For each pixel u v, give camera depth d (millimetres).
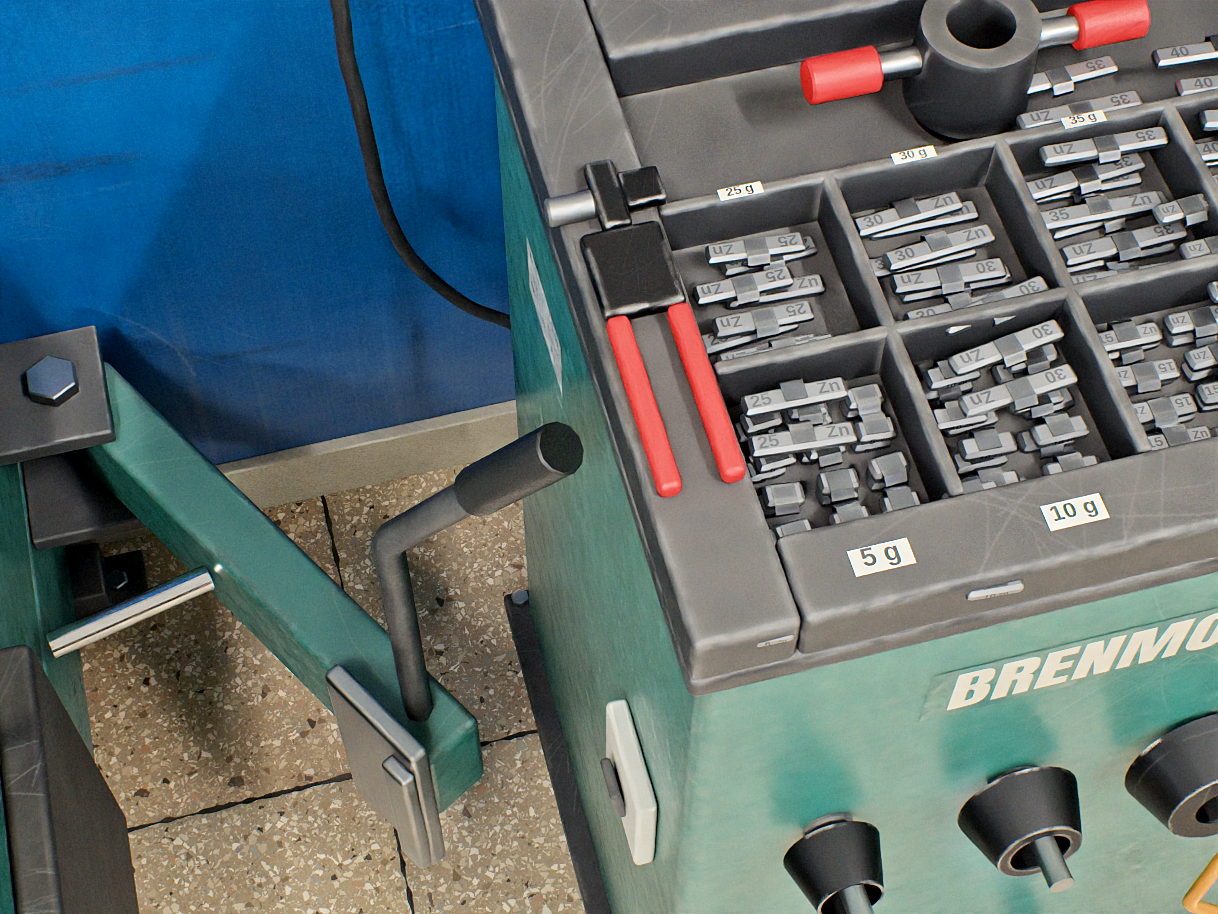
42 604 1710
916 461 1012
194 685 1911
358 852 1824
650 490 965
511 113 1147
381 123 1597
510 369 1941
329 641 1542
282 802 1849
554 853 1823
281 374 1850
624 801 1310
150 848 1826
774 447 988
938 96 1098
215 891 1805
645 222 1036
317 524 2003
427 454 2004
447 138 1632
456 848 1826
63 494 1746
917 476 1015
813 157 1125
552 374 1312
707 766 1080
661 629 1077
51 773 1383
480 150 1655
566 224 1047
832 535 952
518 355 1498
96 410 1623
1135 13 1104
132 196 1594
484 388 1957
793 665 966
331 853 1823
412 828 1517
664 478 954
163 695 1906
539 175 1084
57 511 1737
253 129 1564
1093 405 1025
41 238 1608
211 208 1630
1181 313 1050
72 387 1621
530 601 1883
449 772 1531
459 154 1653
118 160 1555
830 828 1185
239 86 1521
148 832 1834
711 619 928
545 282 1242
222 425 1895
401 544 1260
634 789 1262
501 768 1867
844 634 950
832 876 1175
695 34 1120
